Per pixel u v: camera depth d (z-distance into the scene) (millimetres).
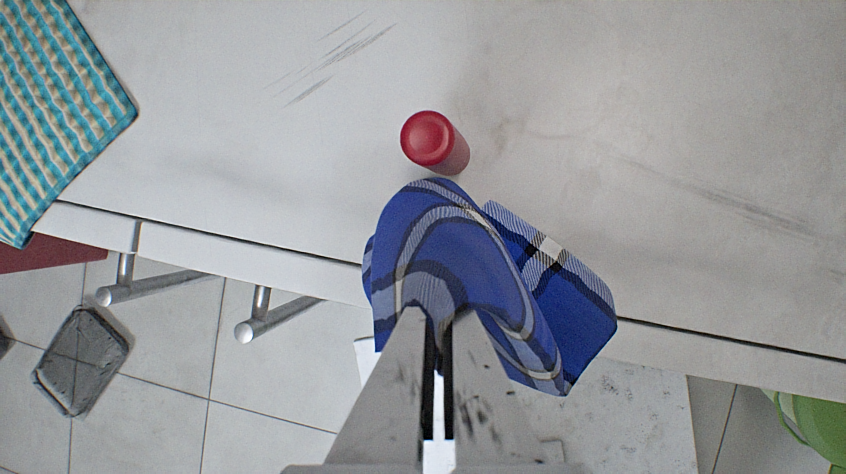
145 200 290
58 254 943
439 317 128
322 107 275
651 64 254
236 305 1085
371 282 198
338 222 277
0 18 296
